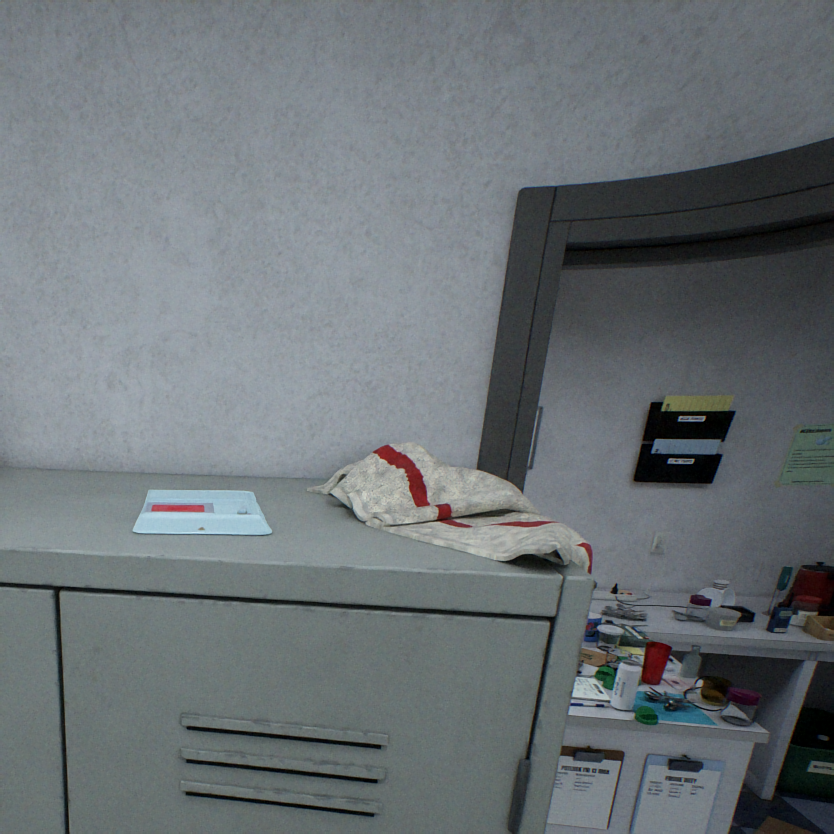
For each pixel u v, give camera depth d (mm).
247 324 841
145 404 890
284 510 686
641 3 706
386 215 782
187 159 797
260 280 823
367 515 625
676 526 3699
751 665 3525
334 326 826
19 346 893
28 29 785
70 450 925
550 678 504
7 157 827
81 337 877
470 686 516
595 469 3675
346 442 864
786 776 3456
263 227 806
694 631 3247
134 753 583
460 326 805
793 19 702
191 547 547
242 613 528
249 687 546
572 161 742
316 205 790
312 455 875
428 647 512
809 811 3347
